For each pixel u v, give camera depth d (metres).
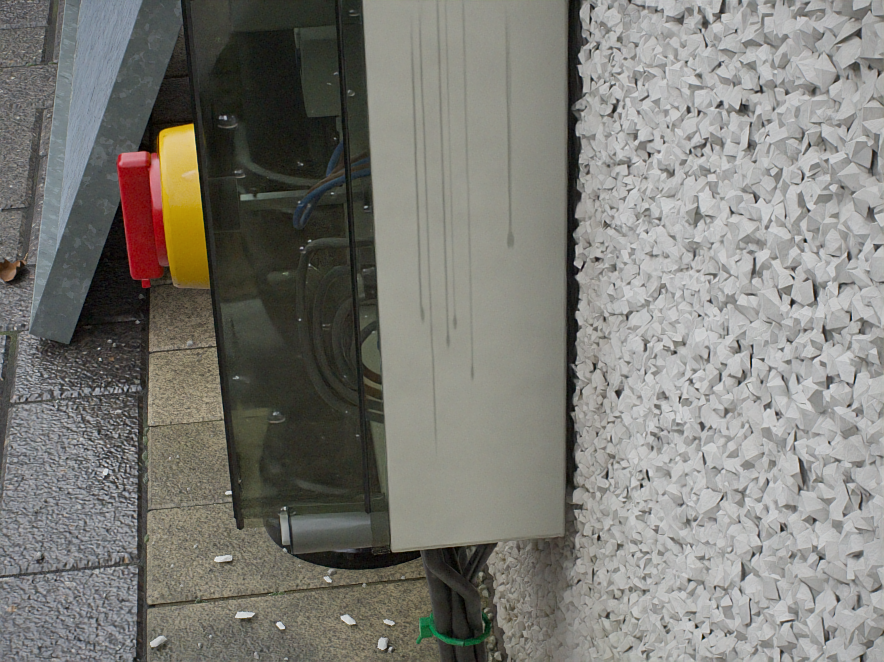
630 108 0.647
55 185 1.676
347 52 0.790
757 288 0.504
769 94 0.483
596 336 0.750
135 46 1.363
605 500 0.763
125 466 1.345
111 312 1.519
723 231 0.535
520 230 0.764
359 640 1.183
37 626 1.203
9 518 1.298
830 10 0.427
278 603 1.215
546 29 0.722
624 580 0.740
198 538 1.272
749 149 0.499
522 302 0.781
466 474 0.821
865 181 0.408
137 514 1.298
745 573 0.553
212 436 1.369
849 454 0.433
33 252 1.603
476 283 0.774
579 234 0.759
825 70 0.425
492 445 0.815
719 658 0.586
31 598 1.226
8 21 2.021
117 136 1.396
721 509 0.576
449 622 0.974
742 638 0.554
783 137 0.464
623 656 0.747
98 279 1.563
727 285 0.529
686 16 0.566
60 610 1.215
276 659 1.171
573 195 0.794
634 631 0.720
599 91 0.688
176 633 1.194
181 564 1.249
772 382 0.493
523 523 0.837
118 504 1.308
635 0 0.622
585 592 0.838
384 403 0.798
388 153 0.740
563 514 0.838
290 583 1.230
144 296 1.543
